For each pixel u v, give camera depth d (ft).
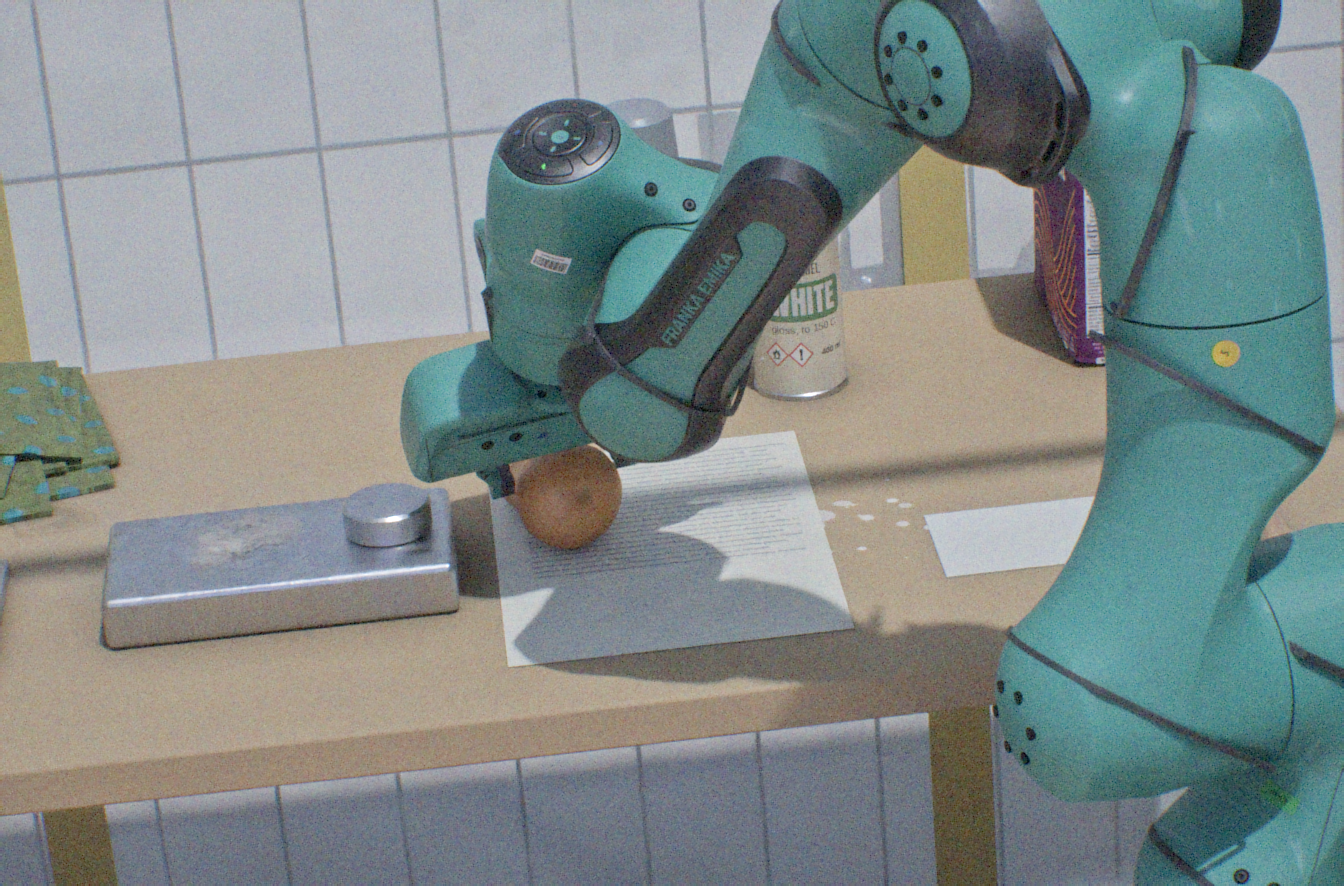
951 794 9.605
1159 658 5.710
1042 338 8.438
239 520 7.588
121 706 7.112
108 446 8.214
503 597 7.418
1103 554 5.773
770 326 8.162
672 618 7.274
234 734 6.972
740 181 6.261
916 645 7.093
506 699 7.019
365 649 7.258
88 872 9.453
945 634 7.126
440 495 7.626
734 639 7.170
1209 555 5.687
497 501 7.844
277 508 7.628
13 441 8.095
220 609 7.312
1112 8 5.634
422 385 7.263
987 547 7.455
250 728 6.989
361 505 7.454
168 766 6.927
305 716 7.017
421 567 7.327
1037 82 5.556
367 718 6.991
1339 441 7.797
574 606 7.356
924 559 7.434
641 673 7.075
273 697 7.099
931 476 7.797
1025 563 7.374
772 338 8.172
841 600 7.289
